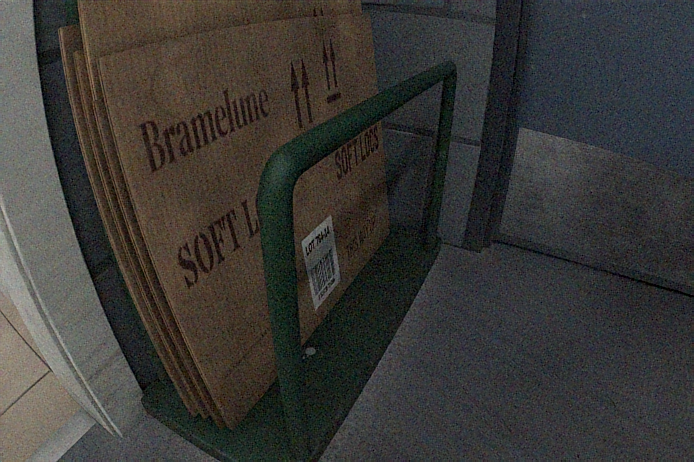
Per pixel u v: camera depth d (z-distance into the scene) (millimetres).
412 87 420
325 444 449
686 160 581
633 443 423
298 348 316
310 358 546
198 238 371
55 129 302
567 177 719
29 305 328
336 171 593
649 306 669
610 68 588
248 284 444
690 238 632
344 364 538
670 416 446
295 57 467
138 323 427
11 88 236
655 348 573
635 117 603
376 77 679
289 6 468
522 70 649
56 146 308
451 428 486
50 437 408
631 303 681
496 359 587
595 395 509
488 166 734
